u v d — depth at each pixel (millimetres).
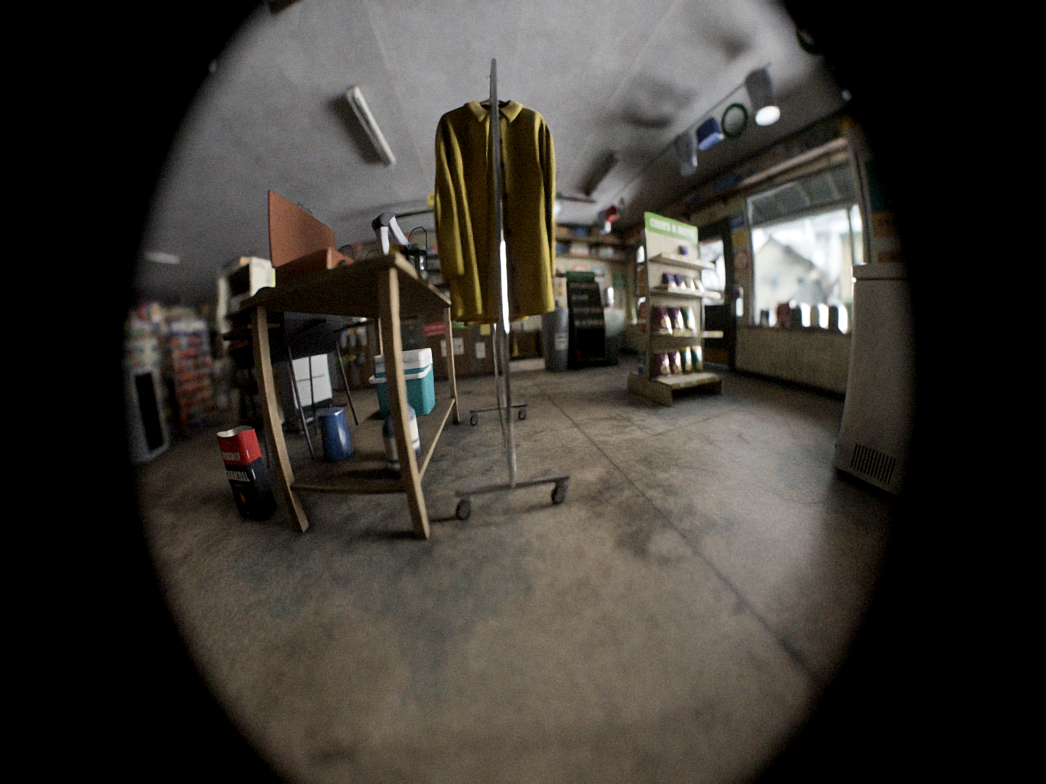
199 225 1299
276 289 473
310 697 198
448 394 2710
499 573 590
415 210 3560
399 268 598
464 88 1636
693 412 1542
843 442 445
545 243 789
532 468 1129
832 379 1132
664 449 1129
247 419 1518
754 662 207
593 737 215
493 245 812
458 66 1380
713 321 3248
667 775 123
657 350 1960
